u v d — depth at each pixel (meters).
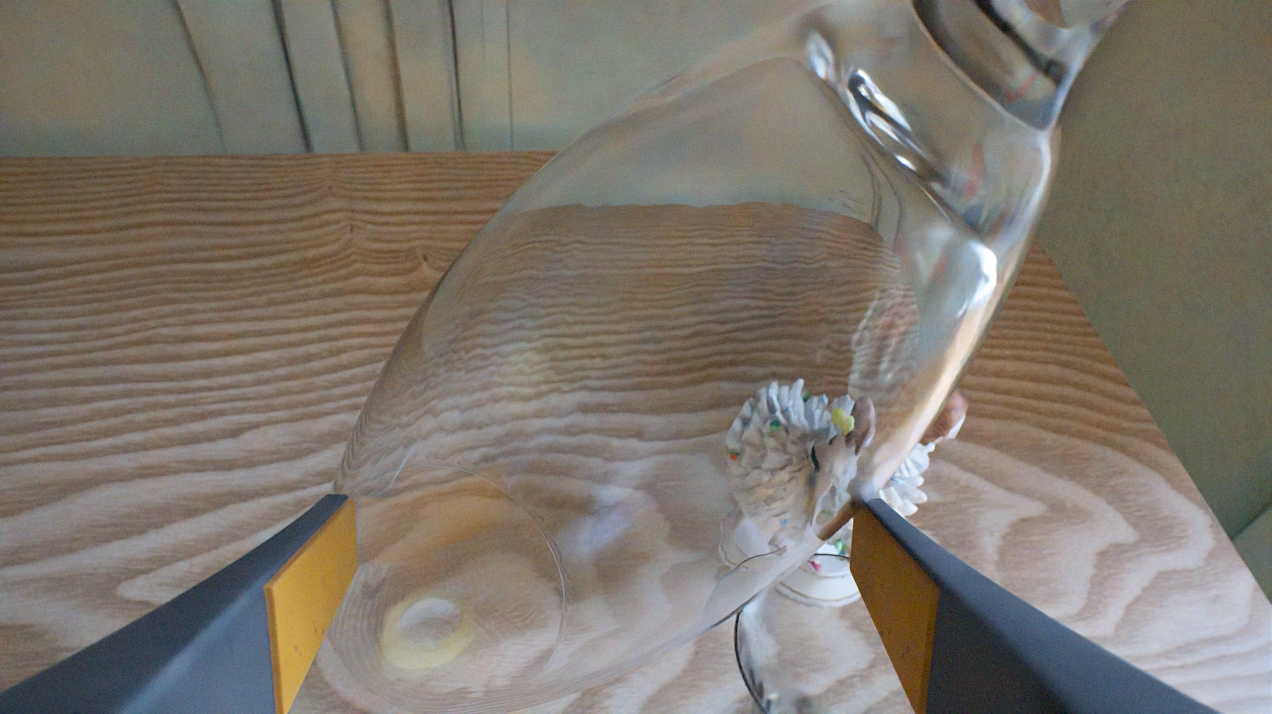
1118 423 0.557
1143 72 0.764
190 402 0.517
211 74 0.781
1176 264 0.733
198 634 0.095
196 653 0.093
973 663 0.102
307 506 0.476
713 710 0.419
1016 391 0.569
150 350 0.540
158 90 0.796
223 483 0.482
